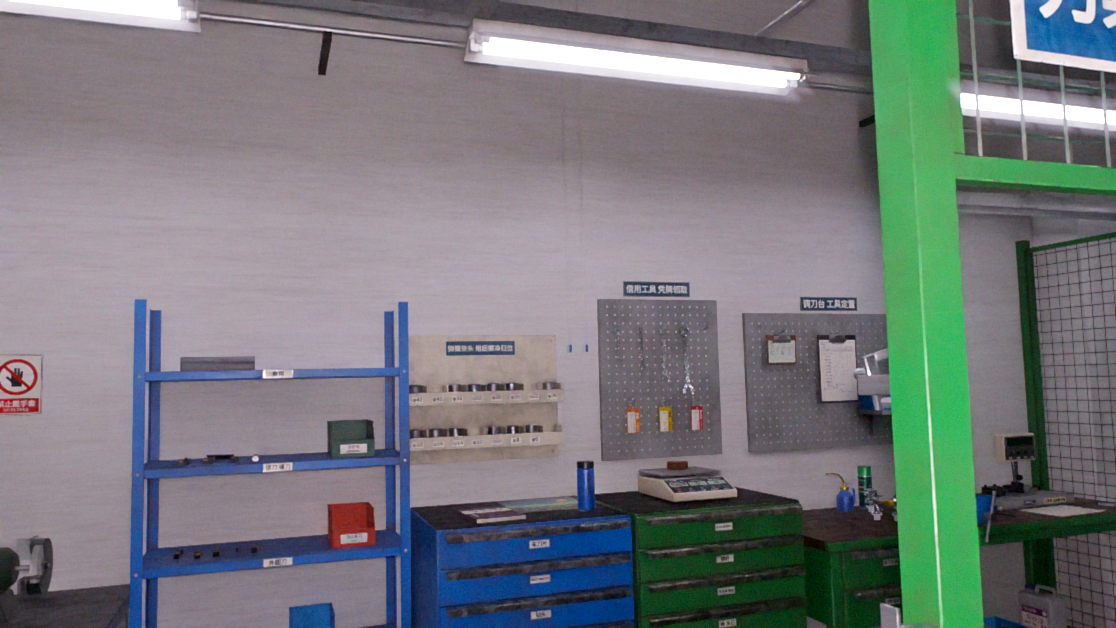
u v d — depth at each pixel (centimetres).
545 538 292.3
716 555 314.1
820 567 336.0
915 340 77.5
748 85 299.5
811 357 405.6
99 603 273.4
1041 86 332.0
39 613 262.8
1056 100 334.4
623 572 301.0
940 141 79.1
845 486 393.5
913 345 77.8
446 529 283.3
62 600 278.7
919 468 77.0
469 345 351.0
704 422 383.1
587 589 296.0
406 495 297.2
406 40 316.5
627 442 369.6
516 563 288.4
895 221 80.1
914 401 77.6
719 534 315.2
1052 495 397.5
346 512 320.2
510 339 357.3
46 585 263.2
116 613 261.0
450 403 337.4
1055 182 85.3
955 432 76.8
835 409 407.7
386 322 339.2
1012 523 350.5
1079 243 423.5
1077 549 424.7
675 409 378.7
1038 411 445.5
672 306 382.6
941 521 75.4
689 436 380.0
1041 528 355.4
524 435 346.7
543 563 289.1
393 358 337.0
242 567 277.6
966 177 81.4
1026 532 357.1
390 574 331.4
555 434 351.3
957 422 76.9
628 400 371.3
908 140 78.5
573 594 293.3
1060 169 85.7
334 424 321.4
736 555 316.9
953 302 78.0
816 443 402.4
